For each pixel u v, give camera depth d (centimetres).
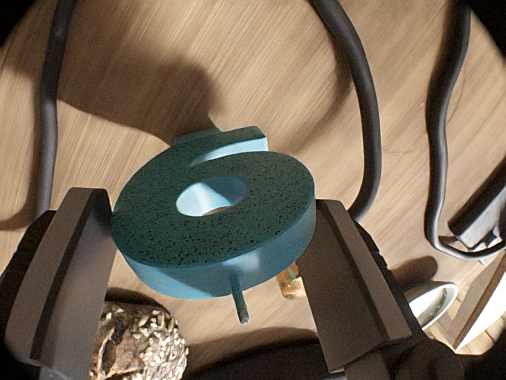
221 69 9.4
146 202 6.2
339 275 5.2
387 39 10.2
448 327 53.1
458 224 18.8
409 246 19.1
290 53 9.6
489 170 17.0
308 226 5.2
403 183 15.1
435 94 12.0
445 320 54.6
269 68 9.8
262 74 9.8
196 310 16.6
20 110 8.2
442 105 11.8
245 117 10.6
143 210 6.0
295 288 11.8
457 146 14.7
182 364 16.7
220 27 8.6
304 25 9.2
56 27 6.8
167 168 7.6
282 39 9.3
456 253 19.6
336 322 5.2
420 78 11.5
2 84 7.5
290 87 10.4
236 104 10.2
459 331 47.6
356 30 9.7
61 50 7.3
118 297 14.3
